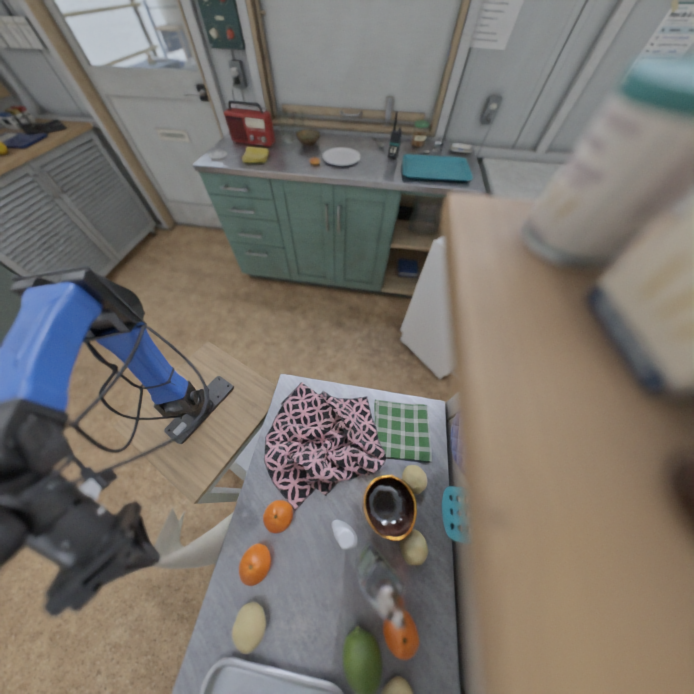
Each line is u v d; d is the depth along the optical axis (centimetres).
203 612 44.6
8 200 145.1
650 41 115.2
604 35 113.4
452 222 20.9
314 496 54.2
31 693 94.1
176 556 38.4
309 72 147.0
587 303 15.9
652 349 12.4
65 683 95.4
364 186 130.1
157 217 250.3
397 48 133.3
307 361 171.9
